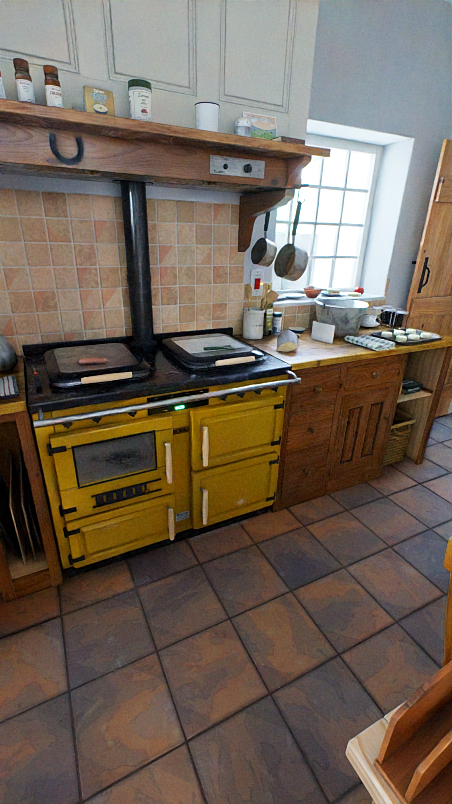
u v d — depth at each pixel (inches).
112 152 50.40
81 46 45.18
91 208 67.39
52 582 66.31
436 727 23.03
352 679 54.10
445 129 94.92
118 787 43.17
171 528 67.15
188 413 64.27
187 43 49.97
